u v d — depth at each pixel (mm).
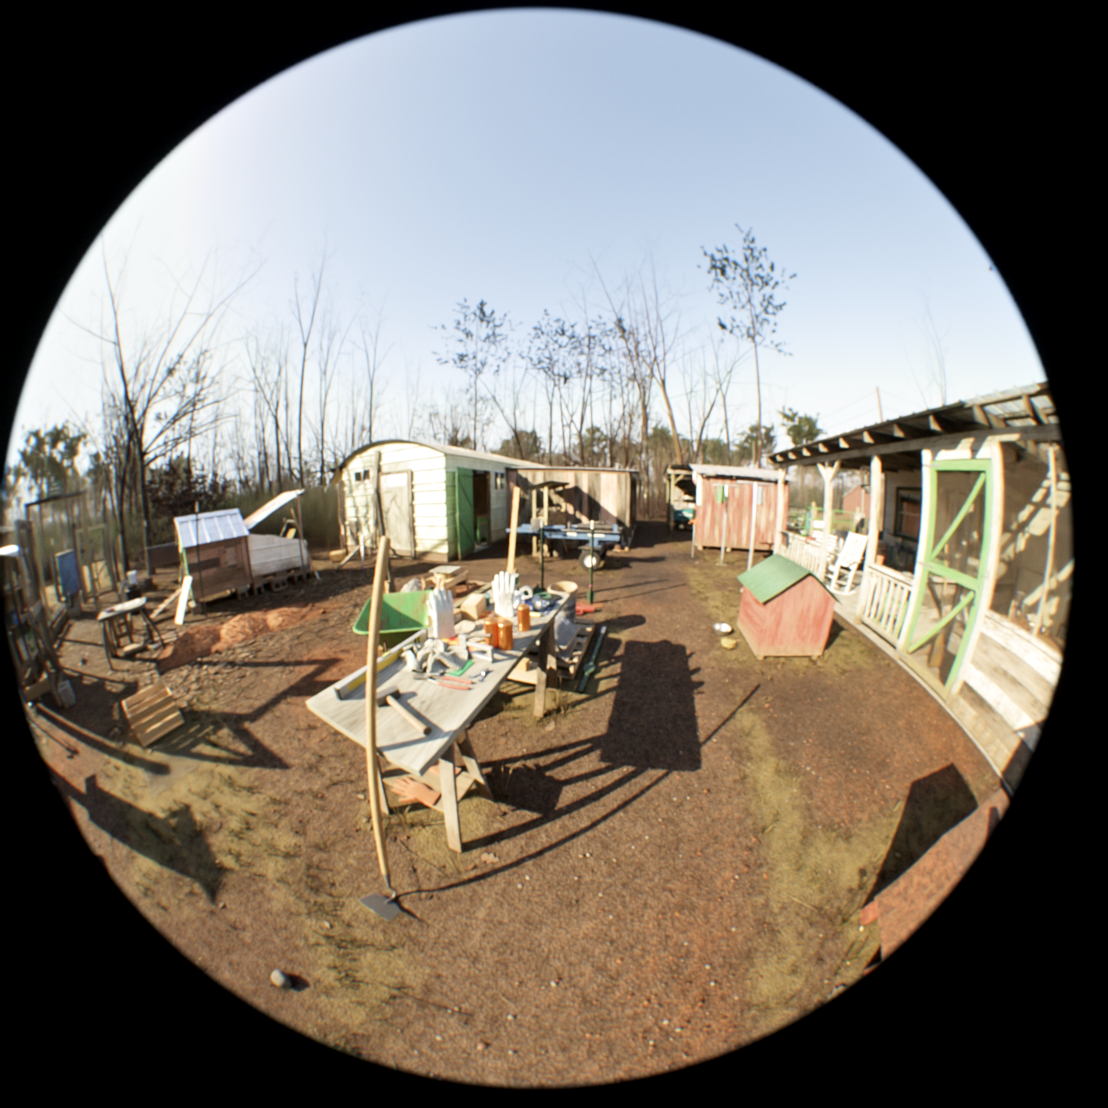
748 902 460
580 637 2893
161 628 2094
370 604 2391
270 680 1932
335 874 629
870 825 451
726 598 4062
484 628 1419
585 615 3744
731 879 609
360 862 740
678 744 1563
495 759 1545
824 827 630
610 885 740
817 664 2039
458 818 920
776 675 2062
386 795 1066
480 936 503
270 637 2672
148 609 2441
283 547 4532
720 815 985
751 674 2161
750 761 1277
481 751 1606
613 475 8034
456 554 6920
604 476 8121
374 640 757
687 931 432
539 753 1601
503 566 6259
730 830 876
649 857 852
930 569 1271
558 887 755
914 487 3122
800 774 1036
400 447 6621
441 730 852
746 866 644
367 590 4538
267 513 4229
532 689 2275
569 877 805
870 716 1173
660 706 1964
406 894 644
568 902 679
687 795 1168
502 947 460
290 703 1727
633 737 1686
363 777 1263
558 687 2238
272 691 1800
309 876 559
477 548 8212
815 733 1290
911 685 1183
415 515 6743
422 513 6694
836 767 948
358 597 4241
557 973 342
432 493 6511
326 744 1439
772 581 2407
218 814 593
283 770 1114
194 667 1688
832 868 385
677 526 11757
